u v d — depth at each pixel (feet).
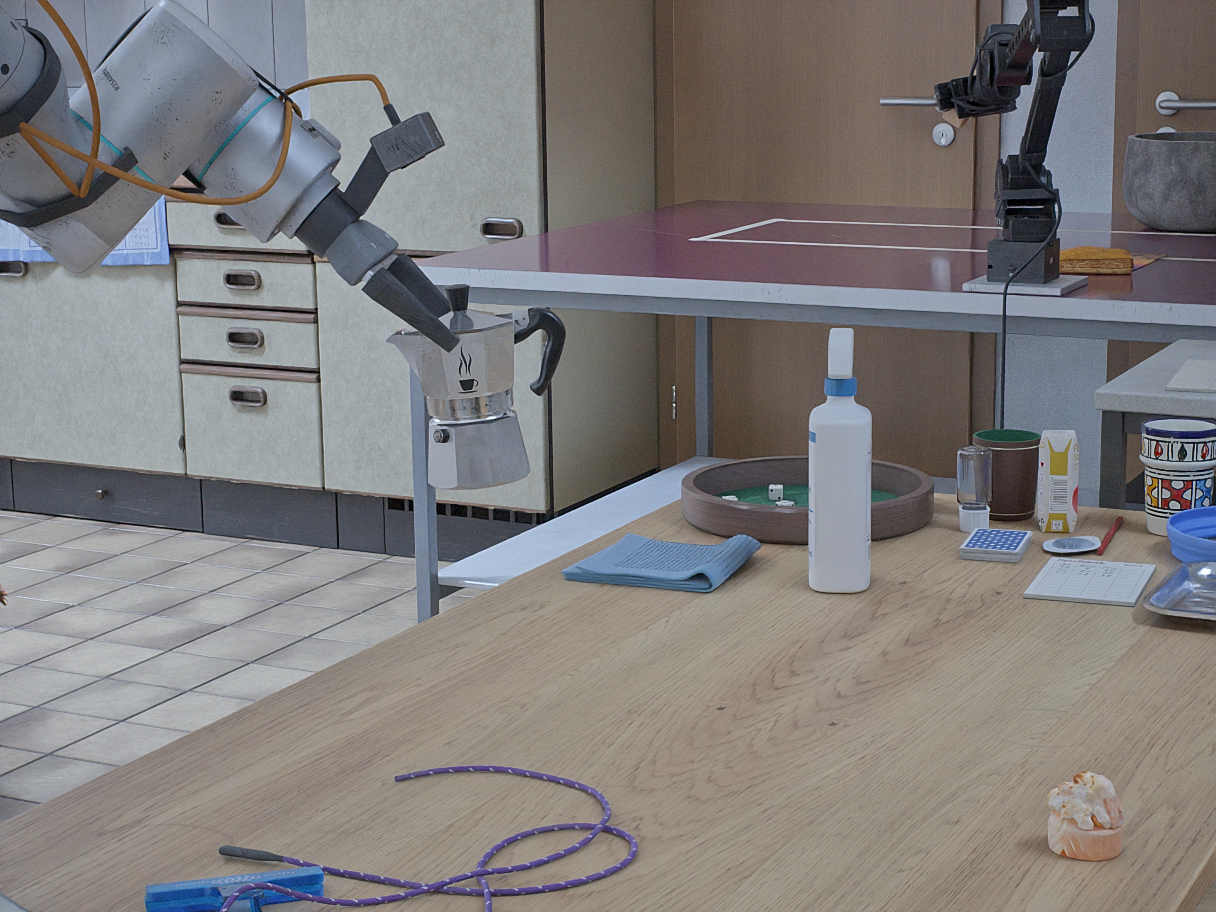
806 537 7.969
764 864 5.128
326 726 6.124
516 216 16.573
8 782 12.924
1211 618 6.837
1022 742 5.913
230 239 17.652
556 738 5.999
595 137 17.137
